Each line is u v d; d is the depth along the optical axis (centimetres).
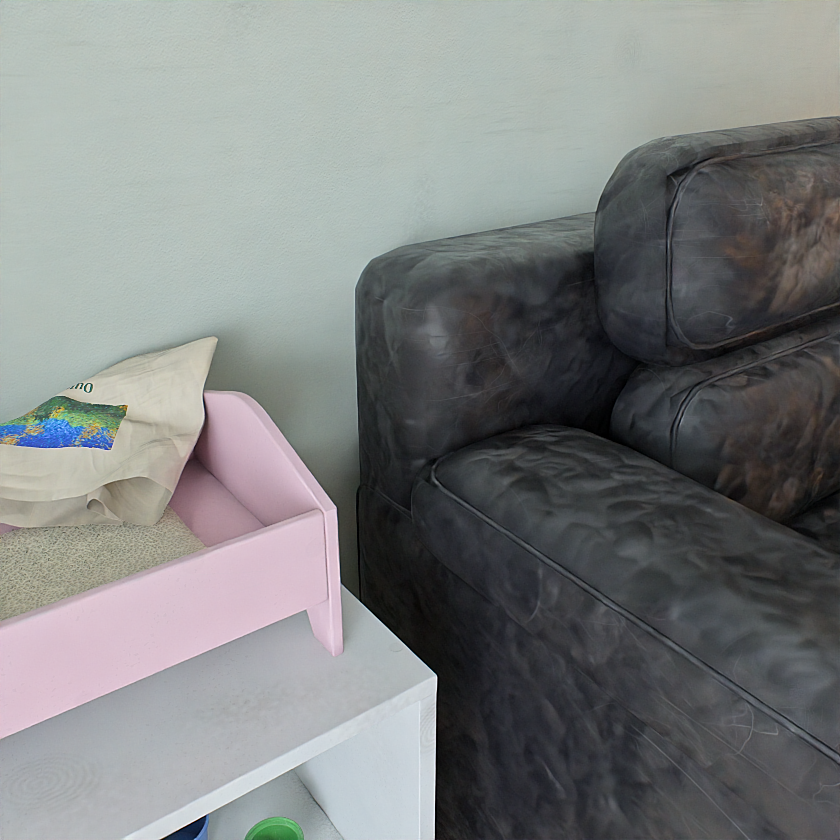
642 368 82.2
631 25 96.3
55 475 60.5
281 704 55.0
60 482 60.0
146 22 66.3
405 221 87.5
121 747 51.8
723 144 74.9
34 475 60.5
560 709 67.7
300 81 75.4
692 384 79.1
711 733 51.9
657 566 58.8
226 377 81.6
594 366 86.2
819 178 78.7
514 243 81.1
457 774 85.5
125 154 68.8
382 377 79.3
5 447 61.4
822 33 117.8
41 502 63.2
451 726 84.1
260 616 53.7
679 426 78.7
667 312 75.9
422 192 87.5
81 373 73.1
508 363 78.8
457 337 74.8
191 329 77.7
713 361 80.8
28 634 44.6
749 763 49.9
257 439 60.0
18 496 59.1
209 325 78.6
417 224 88.5
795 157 79.5
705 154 73.9
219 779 49.6
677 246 73.9
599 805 66.6
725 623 53.5
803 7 113.4
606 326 80.3
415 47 81.0
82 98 65.5
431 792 62.1
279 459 57.6
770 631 51.9
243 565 51.4
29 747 51.8
